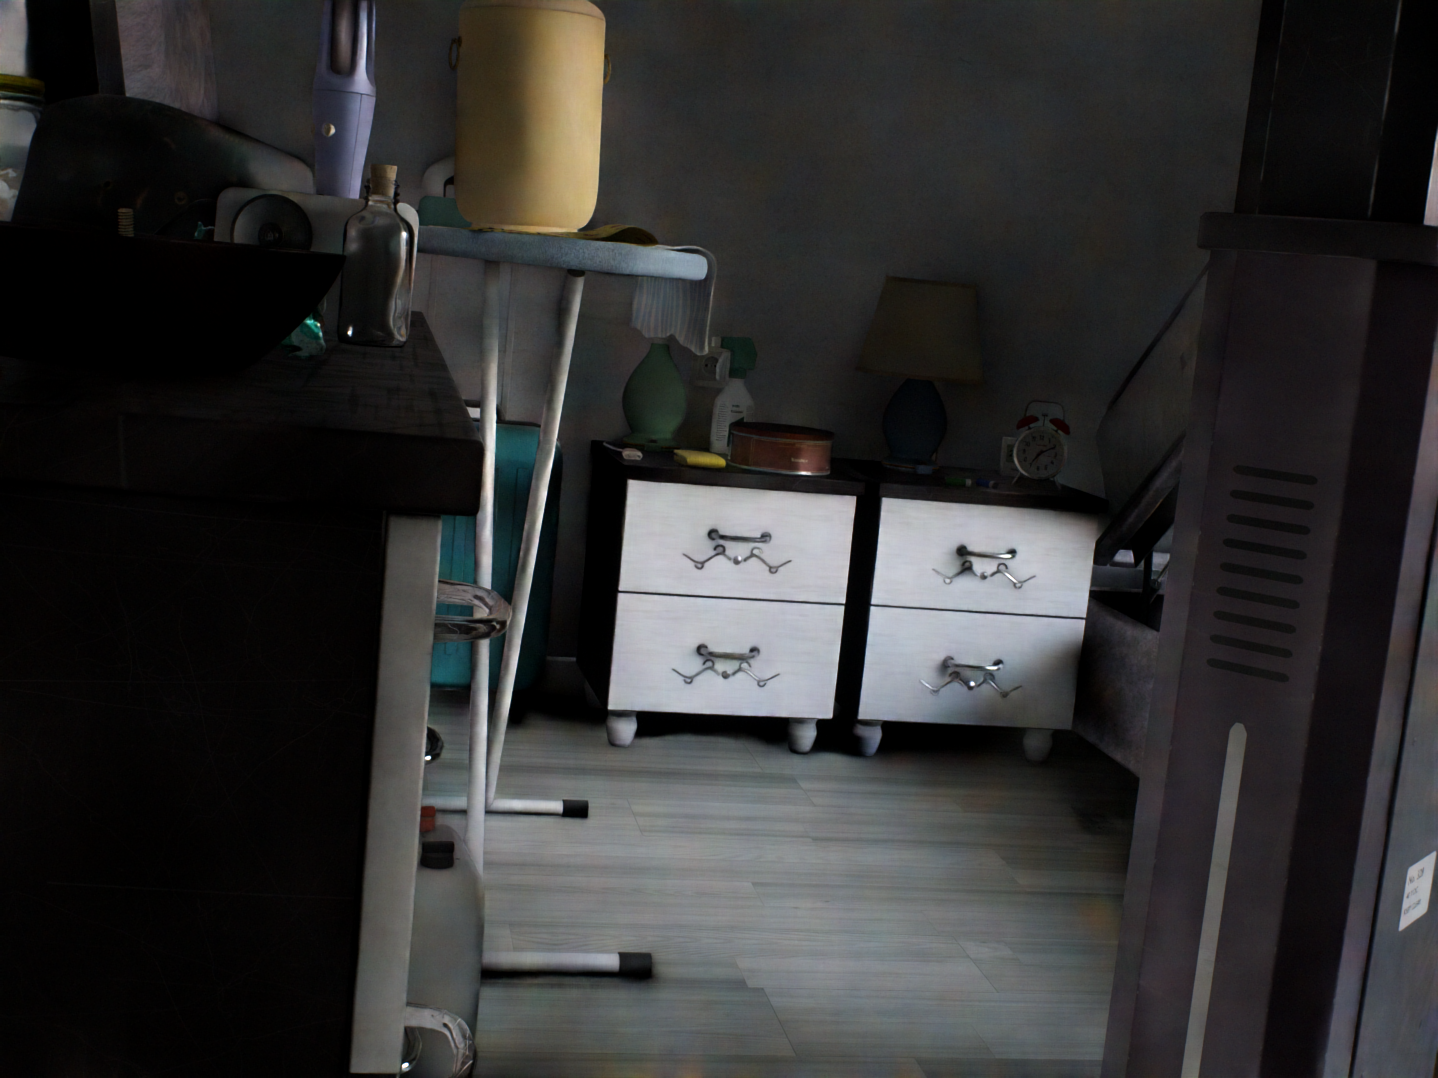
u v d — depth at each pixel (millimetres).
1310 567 785
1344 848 800
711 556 3187
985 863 2794
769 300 3566
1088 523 3324
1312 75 786
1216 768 816
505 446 3253
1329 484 778
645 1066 1967
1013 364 3676
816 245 3565
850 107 3534
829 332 3598
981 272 3634
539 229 2205
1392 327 766
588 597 3465
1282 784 798
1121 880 2776
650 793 2991
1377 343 766
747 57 3483
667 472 3136
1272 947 805
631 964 2202
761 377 3587
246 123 3339
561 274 3485
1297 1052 813
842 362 3612
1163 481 3191
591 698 3520
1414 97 769
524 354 3497
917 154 3572
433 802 2766
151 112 1228
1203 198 3693
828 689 3276
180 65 2352
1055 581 3331
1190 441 833
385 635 584
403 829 595
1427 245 750
